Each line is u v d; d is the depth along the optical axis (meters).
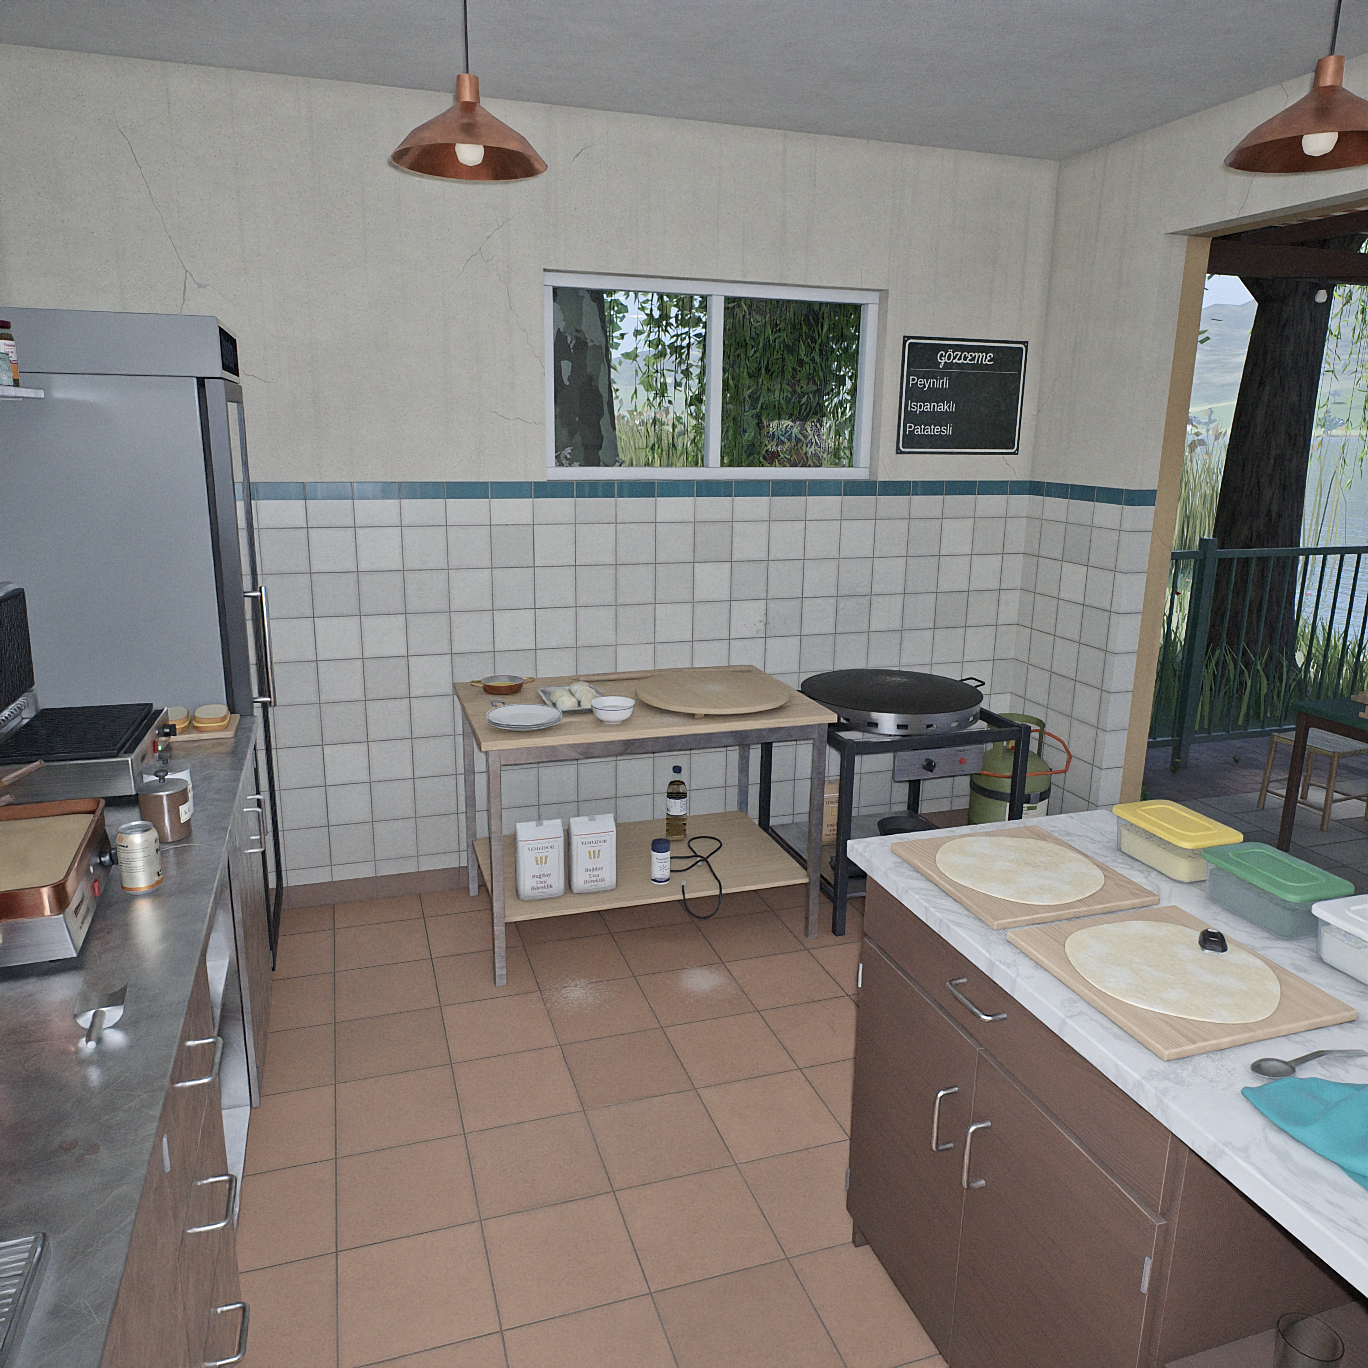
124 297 3.122
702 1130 2.583
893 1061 1.967
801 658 4.121
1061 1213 1.509
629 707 3.179
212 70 3.060
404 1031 2.980
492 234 3.404
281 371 3.301
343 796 3.675
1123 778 4.005
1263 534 7.011
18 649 2.367
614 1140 2.542
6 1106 1.241
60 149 2.989
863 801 4.369
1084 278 3.888
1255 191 3.157
